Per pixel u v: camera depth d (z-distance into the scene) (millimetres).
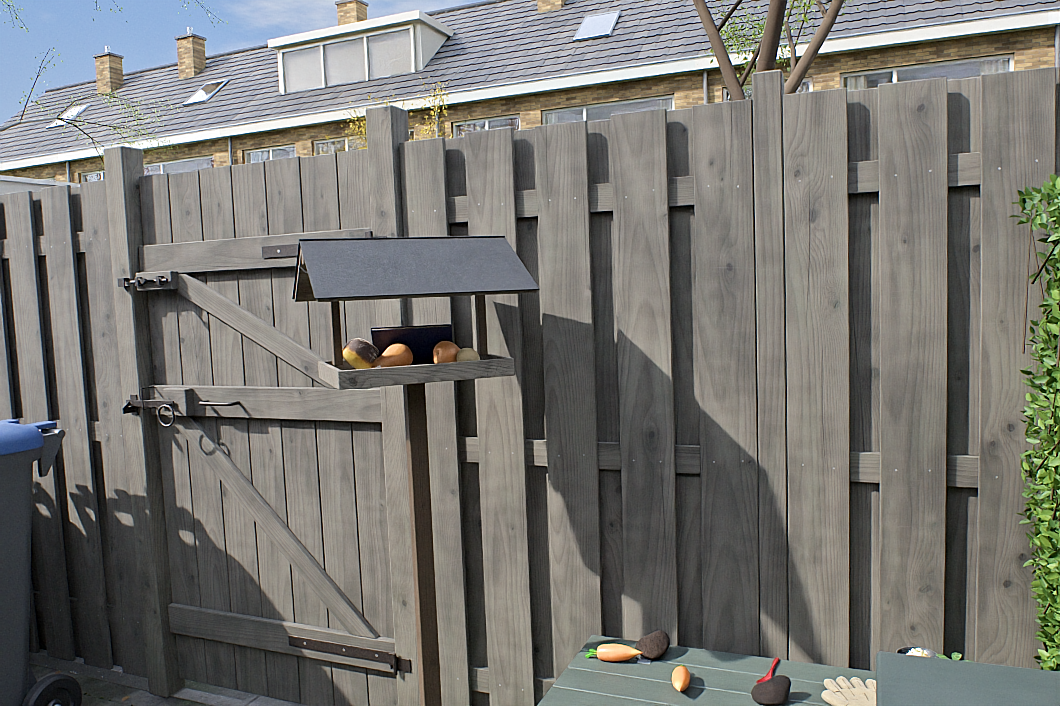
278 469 2588
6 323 3002
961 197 1777
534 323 2200
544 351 2159
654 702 1785
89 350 2873
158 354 2743
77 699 2633
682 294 2037
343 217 2403
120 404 2790
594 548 2157
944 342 1787
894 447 1847
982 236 1738
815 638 1955
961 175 1757
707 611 2053
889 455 1853
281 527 2576
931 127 1756
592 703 1789
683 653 2013
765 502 1972
